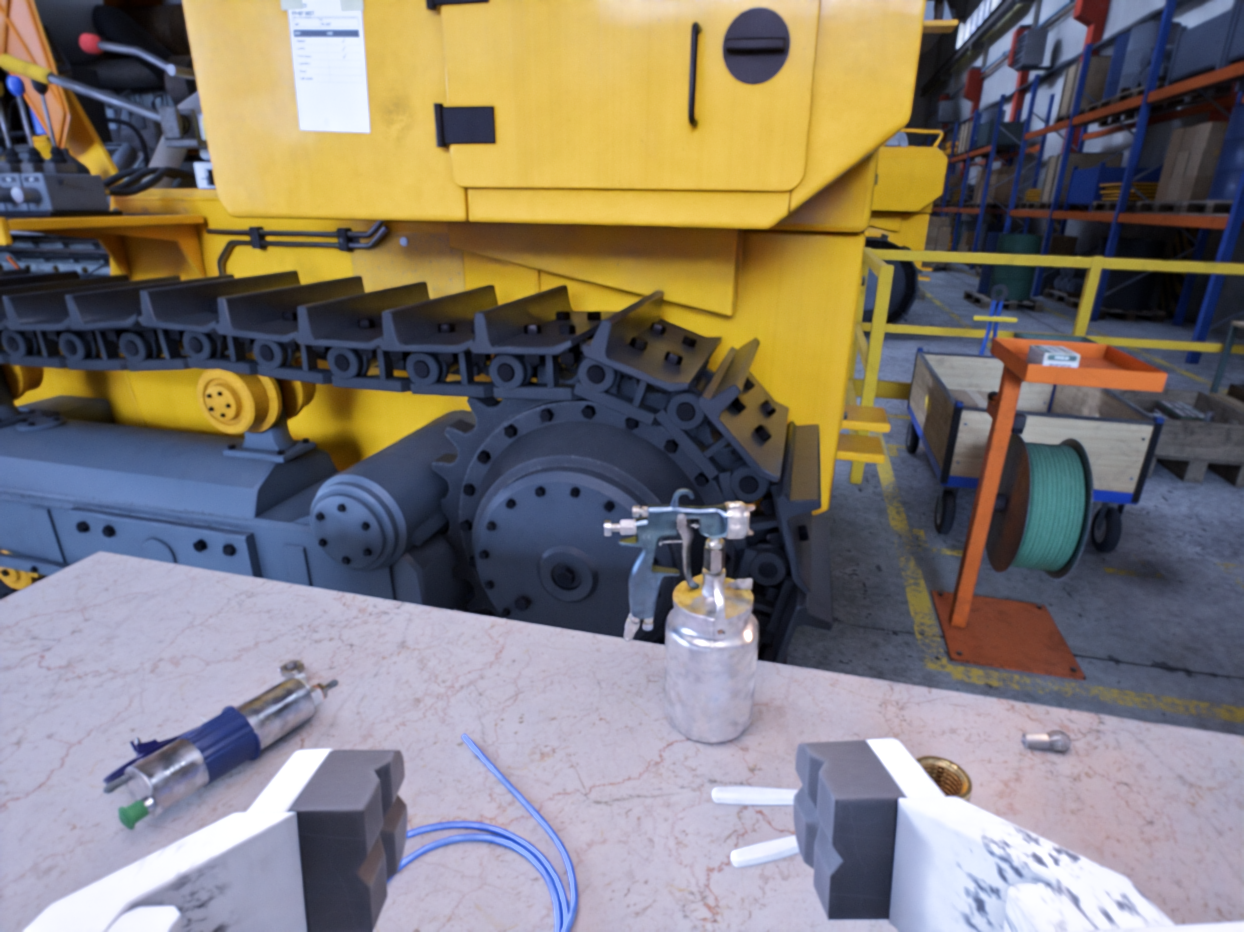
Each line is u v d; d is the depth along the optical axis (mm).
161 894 70
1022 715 769
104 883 70
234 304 1479
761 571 1514
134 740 711
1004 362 2089
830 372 1808
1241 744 728
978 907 79
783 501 1312
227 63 1276
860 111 1062
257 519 1752
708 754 709
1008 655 2240
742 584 703
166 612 932
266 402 1737
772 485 1446
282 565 1774
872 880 90
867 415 2371
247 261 2110
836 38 1035
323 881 86
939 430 3104
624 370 1295
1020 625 2402
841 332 1766
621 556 1471
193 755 625
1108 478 2789
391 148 1260
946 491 3035
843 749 99
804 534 1471
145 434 1997
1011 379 2061
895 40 1018
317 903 87
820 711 772
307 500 1861
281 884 83
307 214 1349
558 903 549
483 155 1210
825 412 1849
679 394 1420
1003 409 2097
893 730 745
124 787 654
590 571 1486
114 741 709
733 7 1040
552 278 1898
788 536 1335
